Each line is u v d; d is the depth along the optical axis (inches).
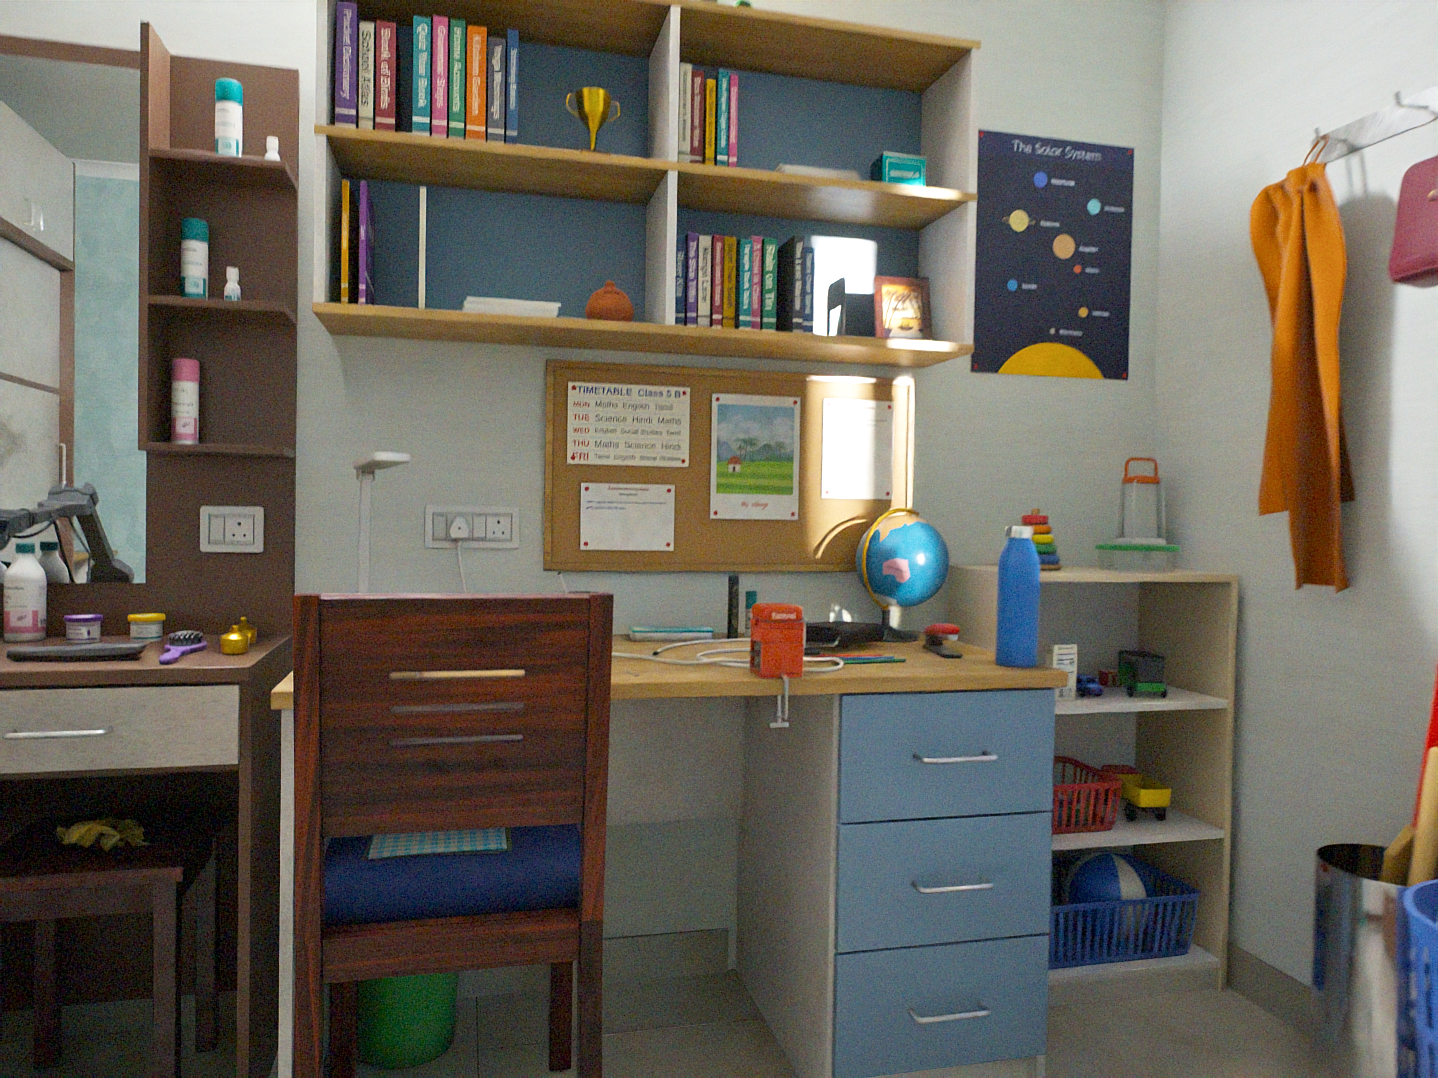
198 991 72.28
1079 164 93.38
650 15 76.02
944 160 84.89
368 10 76.02
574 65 81.76
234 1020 77.09
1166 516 94.37
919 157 82.64
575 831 66.63
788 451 86.67
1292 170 75.02
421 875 56.88
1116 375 94.88
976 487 91.78
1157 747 92.57
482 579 81.24
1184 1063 73.38
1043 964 68.41
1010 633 69.13
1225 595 84.55
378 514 79.17
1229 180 87.08
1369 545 73.17
